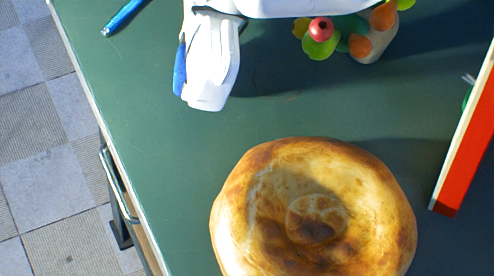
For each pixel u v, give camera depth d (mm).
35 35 2266
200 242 1181
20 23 2280
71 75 2222
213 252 1176
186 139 1243
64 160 2125
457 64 1308
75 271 2013
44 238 2043
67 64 2235
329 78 1291
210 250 1177
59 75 2221
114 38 1307
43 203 2078
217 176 1221
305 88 1283
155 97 1268
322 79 1290
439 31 1331
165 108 1262
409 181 1227
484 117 1022
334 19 1178
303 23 1165
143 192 1208
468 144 1070
